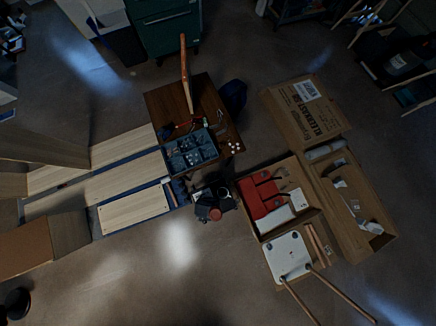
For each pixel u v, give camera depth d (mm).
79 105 1271
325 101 1046
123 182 1076
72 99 1288
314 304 894
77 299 908
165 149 580
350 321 863
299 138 975
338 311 880
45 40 1499
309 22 1518
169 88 655
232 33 1466
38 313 881
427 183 1077
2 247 718
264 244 976
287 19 1368
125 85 1314
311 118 1011
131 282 937
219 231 1014
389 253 958
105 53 1420
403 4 1182
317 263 952
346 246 921
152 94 648
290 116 1015
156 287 930
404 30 1194
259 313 889
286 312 887
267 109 1232
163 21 977
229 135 597
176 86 657
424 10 1081
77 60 1406
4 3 1648
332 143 1008
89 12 976
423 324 841
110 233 1007
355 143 1164
